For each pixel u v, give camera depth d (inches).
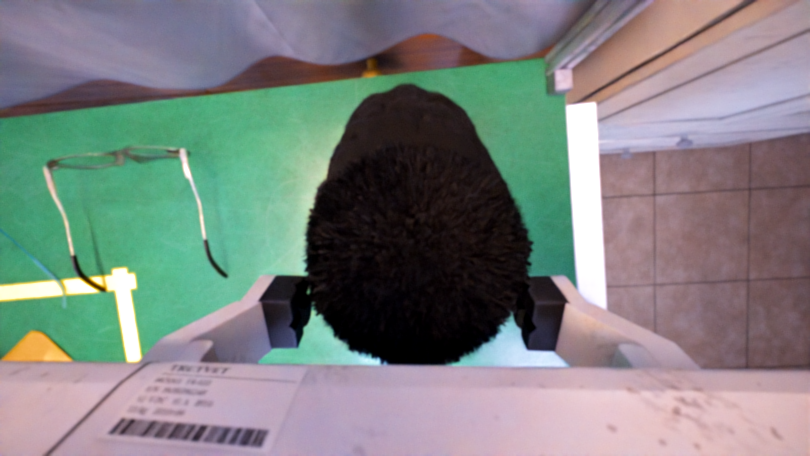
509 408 2.04
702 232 47.16
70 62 12.10
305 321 4.33
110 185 14.14
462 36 12.66
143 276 14.39
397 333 3.17
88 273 14.46
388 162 3.47
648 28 13.97
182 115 13.82
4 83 12.36
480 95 13.35
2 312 14.73
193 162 13.95
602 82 17.42
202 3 9.66
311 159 13.77
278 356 14.44
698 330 48.18
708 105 20.54
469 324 3.25
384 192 3.38
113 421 1.99
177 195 14.08
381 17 10.96
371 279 2.98
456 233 3.00
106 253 14.37
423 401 2.09
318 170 13.80
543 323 3.72
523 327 4.01
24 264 14.53
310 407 2.07
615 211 47.36
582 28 10.46
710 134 32.78
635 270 47.87
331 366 2.42
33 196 14.30
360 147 5.14
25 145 14.15
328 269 3.24
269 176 13.88
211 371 2.36
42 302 14.63
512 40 11.71
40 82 12.93
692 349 48.41
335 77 20.35
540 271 13.78
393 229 3.16
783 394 2.10
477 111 13.40
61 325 14.68
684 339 48.35
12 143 14.16
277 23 10.68
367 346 3.57
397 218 3.13
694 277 47.65
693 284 47.73
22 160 14.20
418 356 3.47
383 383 2.23
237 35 11.57
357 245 3.07
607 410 2.02
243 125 13.77
